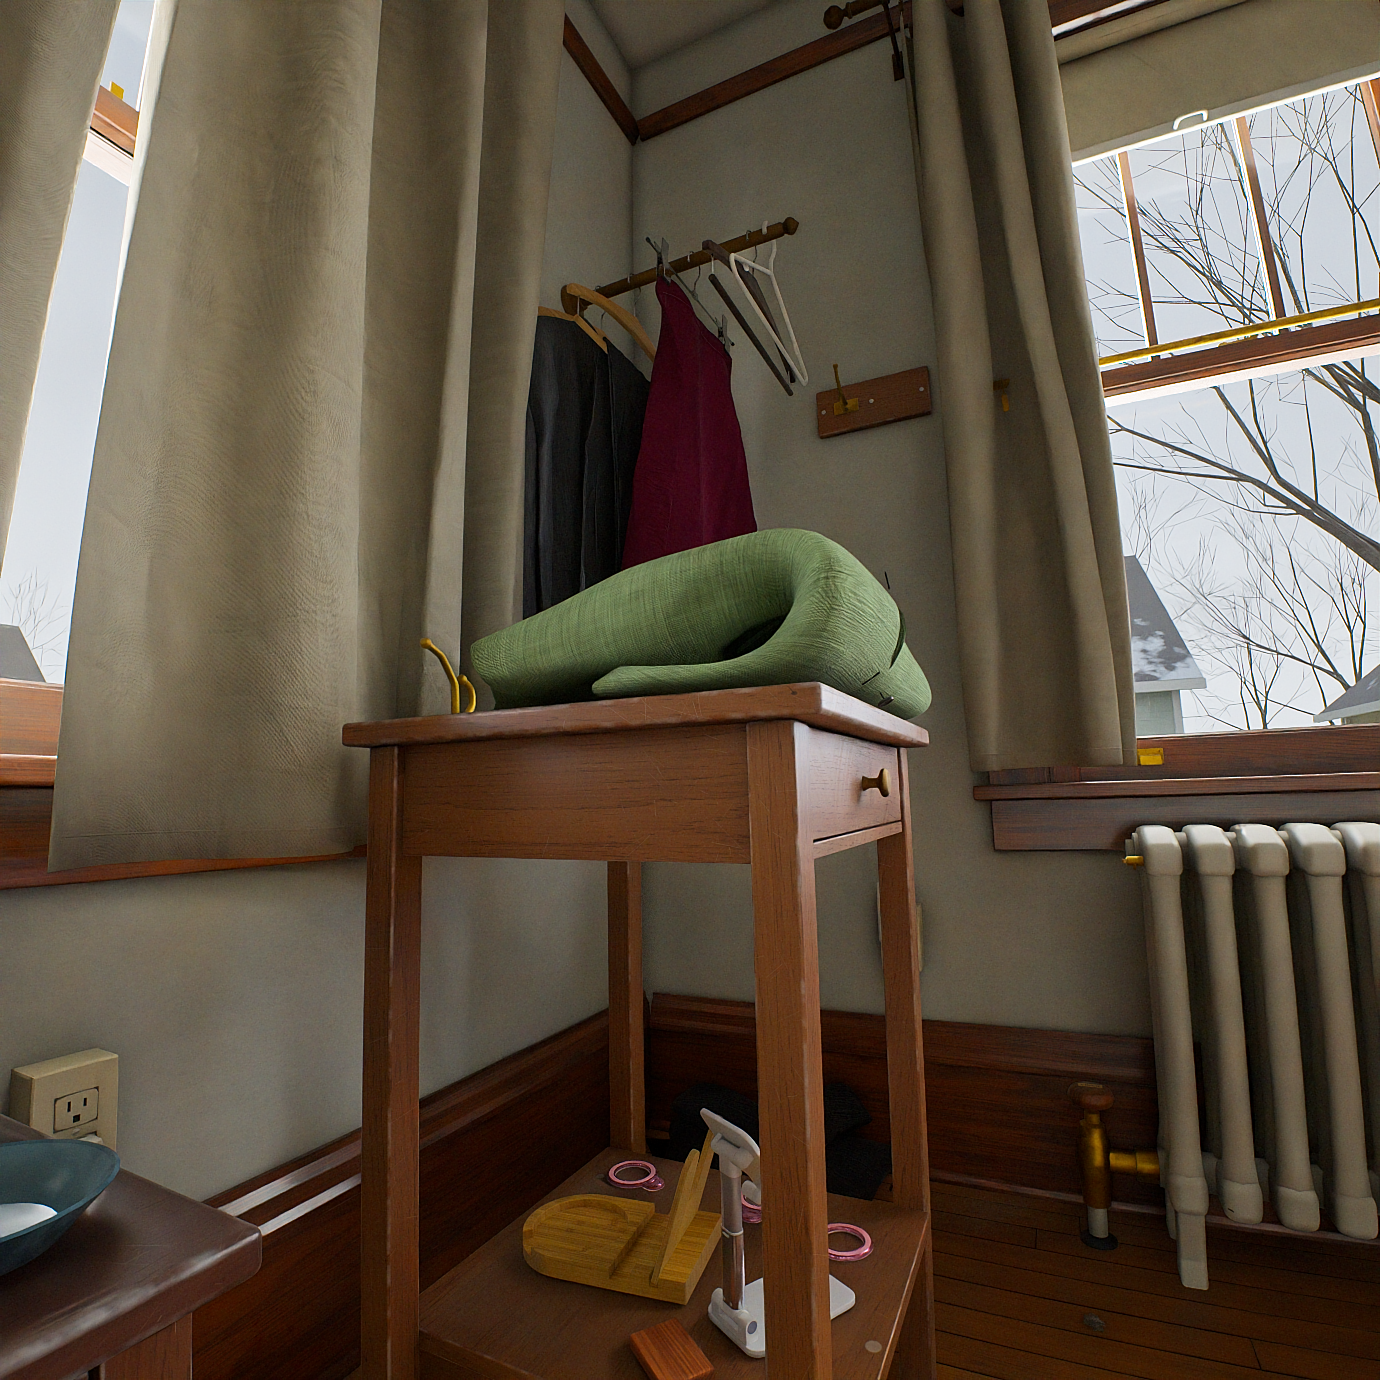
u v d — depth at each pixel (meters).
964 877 1.324
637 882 1.030
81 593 0.573
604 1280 0.678
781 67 1.681
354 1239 0.875
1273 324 1.134
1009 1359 0.839
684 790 0.546
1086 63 1.400
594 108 1.703
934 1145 1.272
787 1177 0.470
